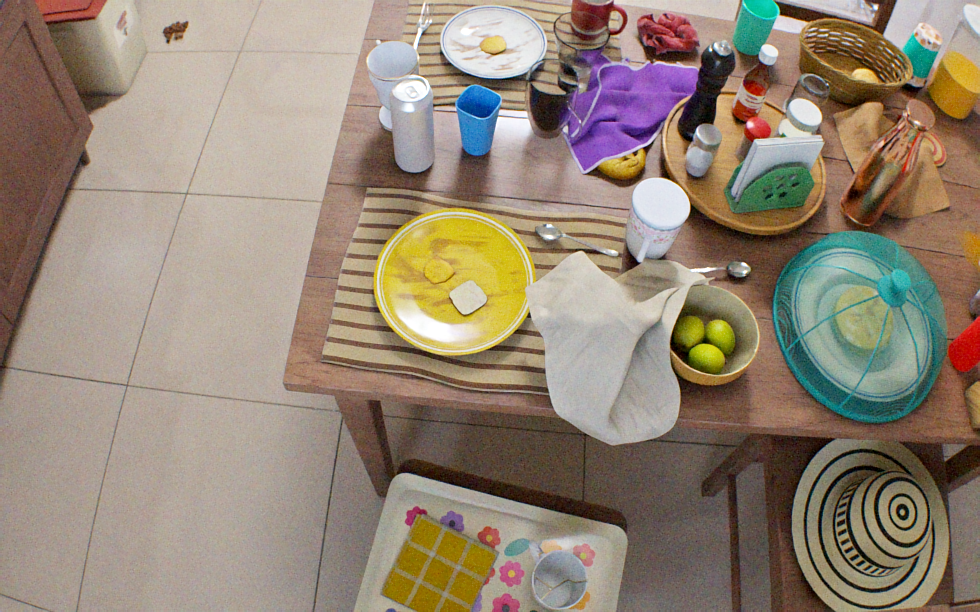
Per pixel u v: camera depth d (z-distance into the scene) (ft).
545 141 3.965
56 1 6.425
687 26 4.280
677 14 4.524
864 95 4.110
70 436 5.644
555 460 5.712
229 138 7.119
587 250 3.640
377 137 3.949
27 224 5.772
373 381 3.300
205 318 6.188
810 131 3.617
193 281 6.353
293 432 5.751
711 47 3.413
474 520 3.997
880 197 3.528
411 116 3.444
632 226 3.424
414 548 3.888
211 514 5.420
